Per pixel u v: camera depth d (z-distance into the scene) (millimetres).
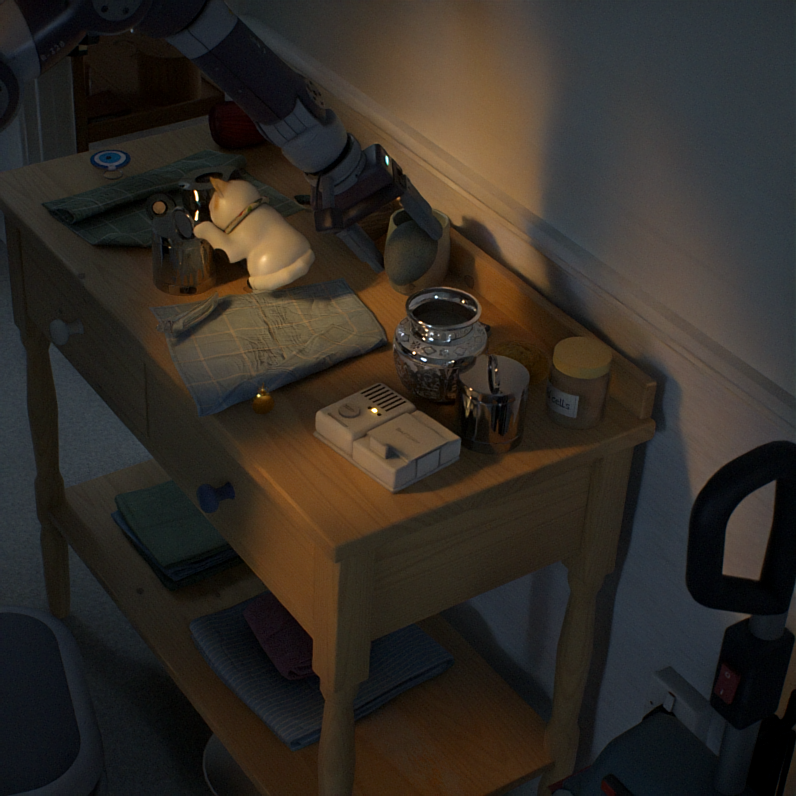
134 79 3912
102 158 2415
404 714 2336
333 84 2361
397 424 1873
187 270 2112
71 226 2257
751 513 1902
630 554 2123
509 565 2006
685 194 1839
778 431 1824
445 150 2207
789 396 1787
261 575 2000
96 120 3702
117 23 1619
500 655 2474
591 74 1913
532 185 2069
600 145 1936
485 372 1883
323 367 2006
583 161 1971
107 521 2640
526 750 2293
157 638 2434
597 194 1967
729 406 1880
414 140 2230
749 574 1937
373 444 1832
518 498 1949
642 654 2166
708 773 1664
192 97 3817
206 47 1696
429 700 2360
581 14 1897
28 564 2910
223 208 2087
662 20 1789
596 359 1906
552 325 2053
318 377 2002
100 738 2283
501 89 2065
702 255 1844
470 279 2176
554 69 1967
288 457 1874
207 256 2118
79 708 2305
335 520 1789
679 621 2077
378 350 2055
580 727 2345
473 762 2270
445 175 2185
